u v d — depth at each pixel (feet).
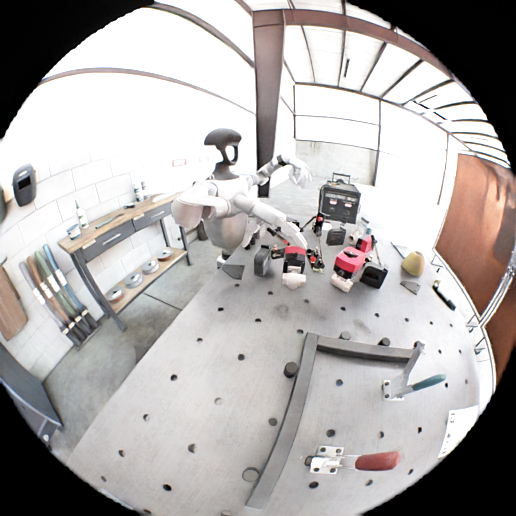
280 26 5.739
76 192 3.109
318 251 2.174
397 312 1.240
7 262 1.349
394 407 0.606
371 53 7.461
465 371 0.503
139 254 5.865
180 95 5.144
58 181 2.469
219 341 1.169
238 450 0.563
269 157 14.285
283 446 0.531
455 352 0.704
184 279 6.220
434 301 1.246
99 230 3.082
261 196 16.568
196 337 1.193
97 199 3.825
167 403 0.764
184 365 0.998
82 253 3.010
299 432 0.633
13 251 1.530
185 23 2.688
